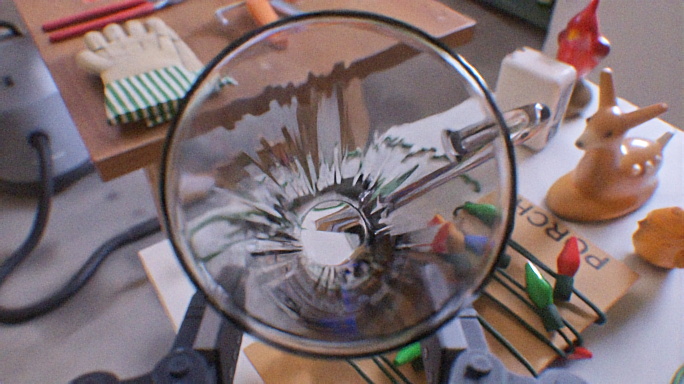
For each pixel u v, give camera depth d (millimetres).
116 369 1206
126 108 618
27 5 902
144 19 857
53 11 884
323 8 878
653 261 466
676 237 443
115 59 700
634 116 446
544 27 2181
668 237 445
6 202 1609
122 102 628
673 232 444
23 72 1381
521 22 2421
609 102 466
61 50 787
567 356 400
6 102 1368
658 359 414
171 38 770
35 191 1555
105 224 1536
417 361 373
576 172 521
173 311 452
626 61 1707
